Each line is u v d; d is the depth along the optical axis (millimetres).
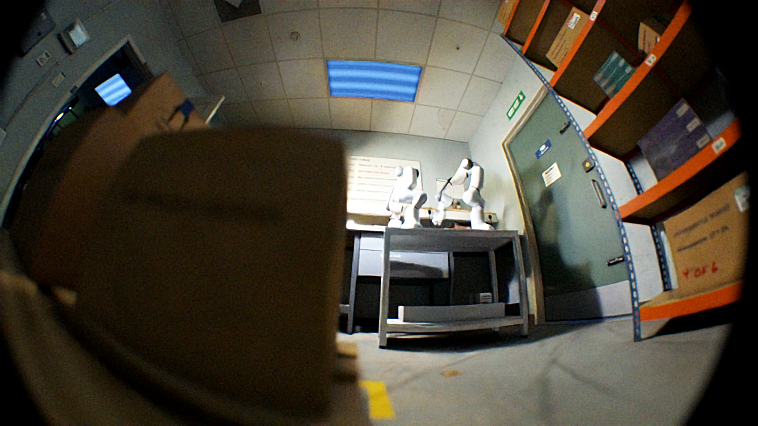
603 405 141
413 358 834
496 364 611
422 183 2821
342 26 1719
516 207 1952
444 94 2424
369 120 2989
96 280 146
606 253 885
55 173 137
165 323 154
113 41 721
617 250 793
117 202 199
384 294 1163
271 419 121
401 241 1563
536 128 1683
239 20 1521
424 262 1721
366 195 2702
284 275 198
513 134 2044
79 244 179
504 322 1024
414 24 1643
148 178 222
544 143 1587
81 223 186
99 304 135
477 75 2068
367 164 2908
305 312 186
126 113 307
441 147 3119
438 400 393
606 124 573
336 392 204
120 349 114
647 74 263
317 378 160
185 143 254
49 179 130
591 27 445
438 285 2262
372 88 2472
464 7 1368
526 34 1118
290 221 222
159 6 1016
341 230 223
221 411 109
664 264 391
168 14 1167
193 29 1463
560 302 1250
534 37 897
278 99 2638
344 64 2165
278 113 2885
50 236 111
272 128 274
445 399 394
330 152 269
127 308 147
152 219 198
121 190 207
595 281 943
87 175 195
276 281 194
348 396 195
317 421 133
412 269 1694
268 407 140
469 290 2234
